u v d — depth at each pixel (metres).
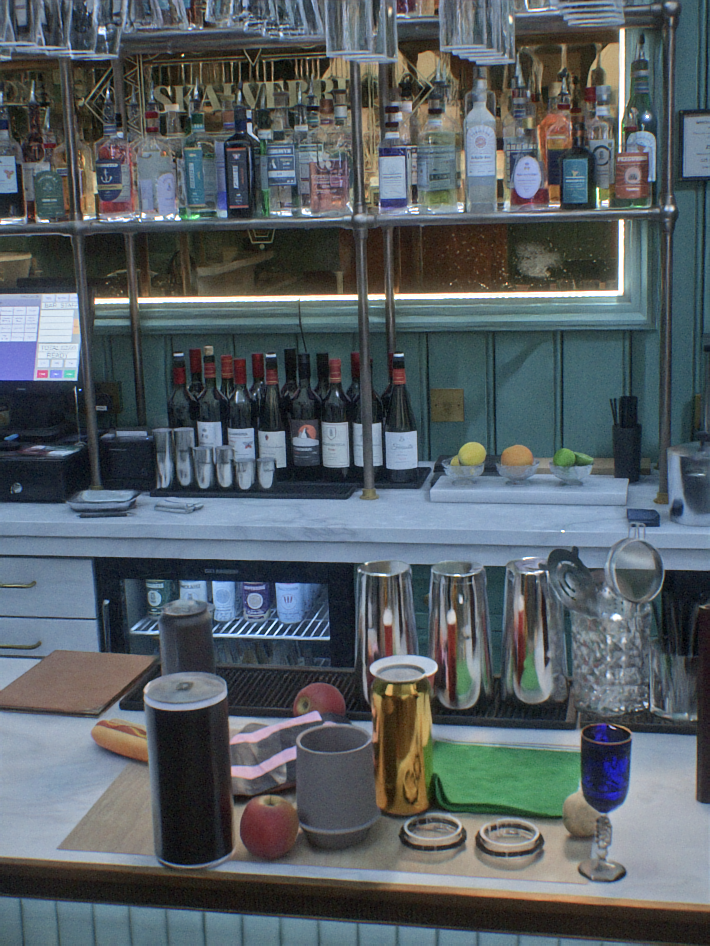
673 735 1.771
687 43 3.479
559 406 3.734
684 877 1.431
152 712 1.453
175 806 1.463
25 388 3.719
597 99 3.286
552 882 1.431
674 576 3.106
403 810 1.569
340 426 3.539
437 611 1.829
